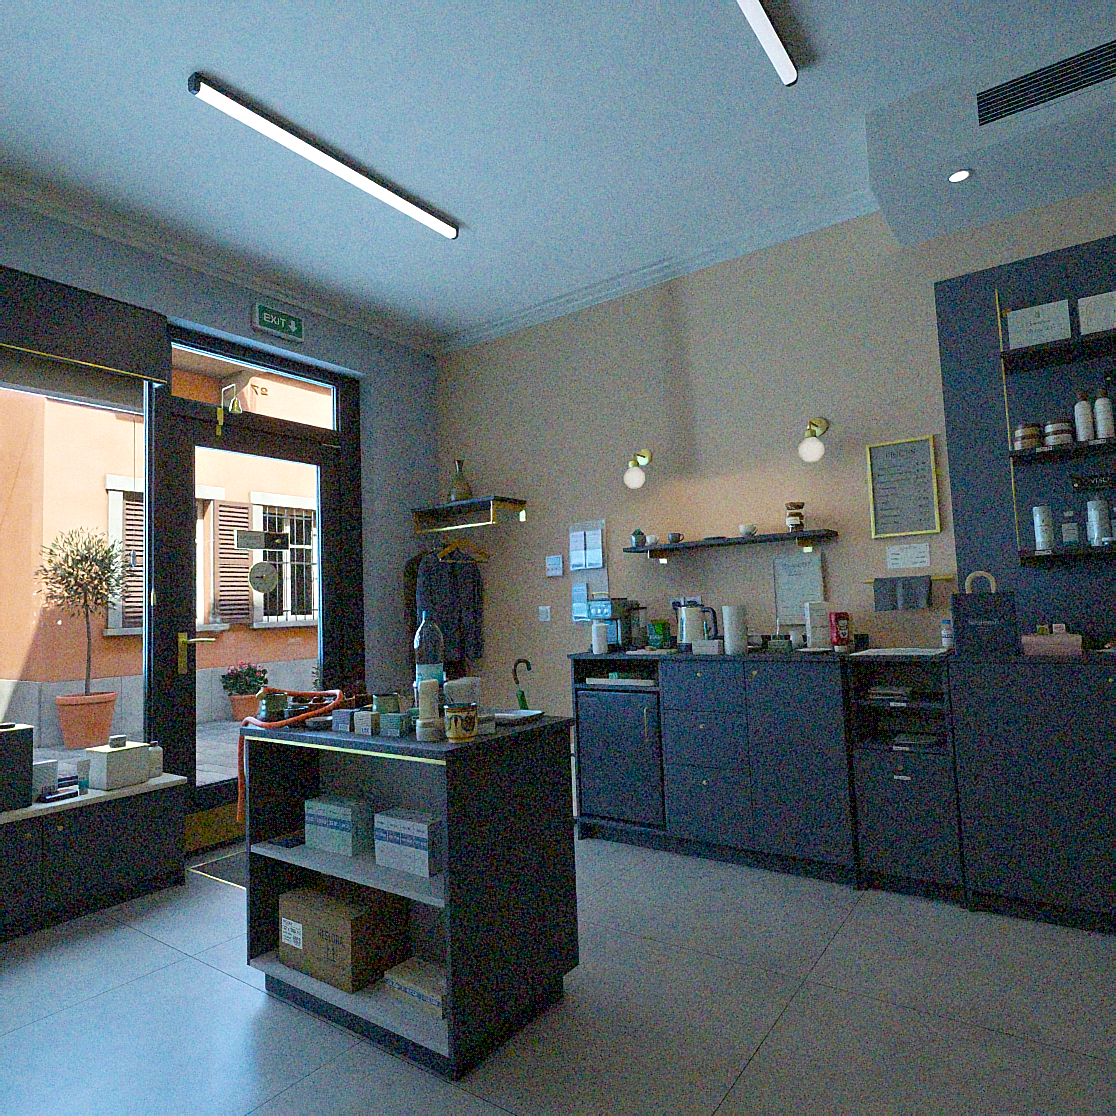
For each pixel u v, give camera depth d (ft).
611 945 7.819
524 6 7.078
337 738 6.410
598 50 7.677
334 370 13.986
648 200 10.569
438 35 7.391
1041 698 7.910
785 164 9.827
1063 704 7.793
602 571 13.120
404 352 15.173
